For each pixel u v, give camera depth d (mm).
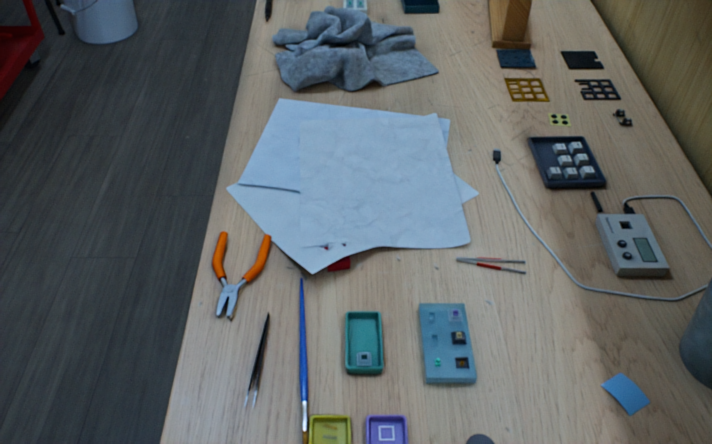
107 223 1932
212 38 2753
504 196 858
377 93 1033
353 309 717
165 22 2850
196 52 2667
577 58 1117
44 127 2275
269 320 704
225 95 2440
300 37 1106
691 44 936
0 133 2245
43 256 1832
